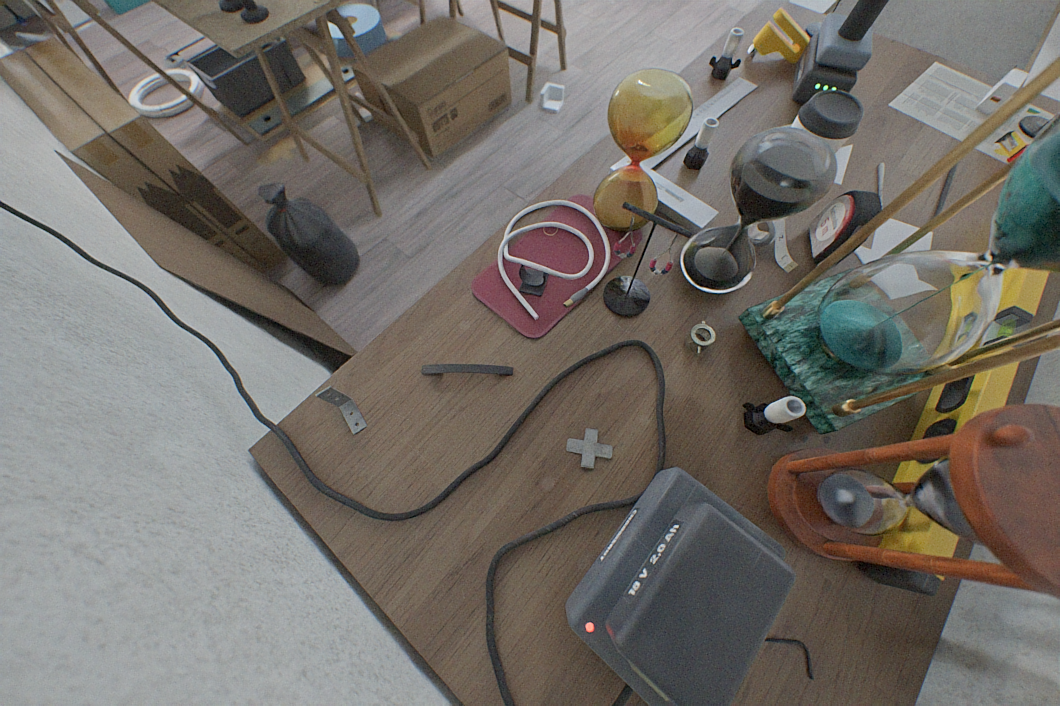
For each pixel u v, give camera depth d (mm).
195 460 282
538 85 2011
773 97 527
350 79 2031
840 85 484
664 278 406
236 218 1325
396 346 377
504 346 376
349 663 229
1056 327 241
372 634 269
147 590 171
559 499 318
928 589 245
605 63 2083
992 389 299
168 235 888
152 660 149
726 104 516
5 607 127
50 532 160
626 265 413
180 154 1098
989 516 151
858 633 277
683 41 2161
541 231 431
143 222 830
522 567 298
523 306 391
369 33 2078
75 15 2313
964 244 420
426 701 252
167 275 672
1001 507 151
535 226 427
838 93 360
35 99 1026
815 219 413
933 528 259
